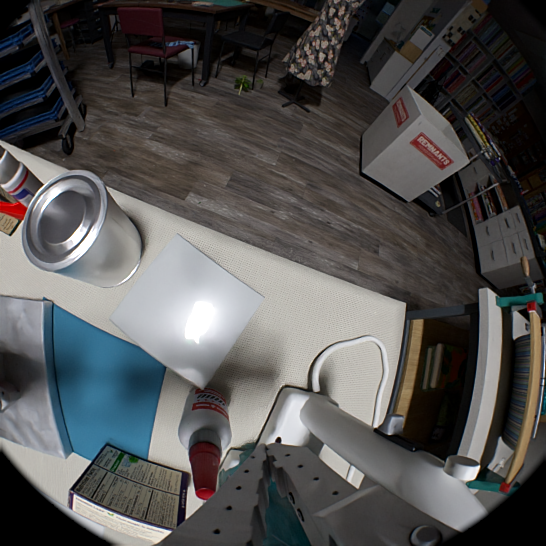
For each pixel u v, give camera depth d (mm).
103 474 59
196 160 1240
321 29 999
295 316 196
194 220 1108
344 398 179
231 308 148
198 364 126
